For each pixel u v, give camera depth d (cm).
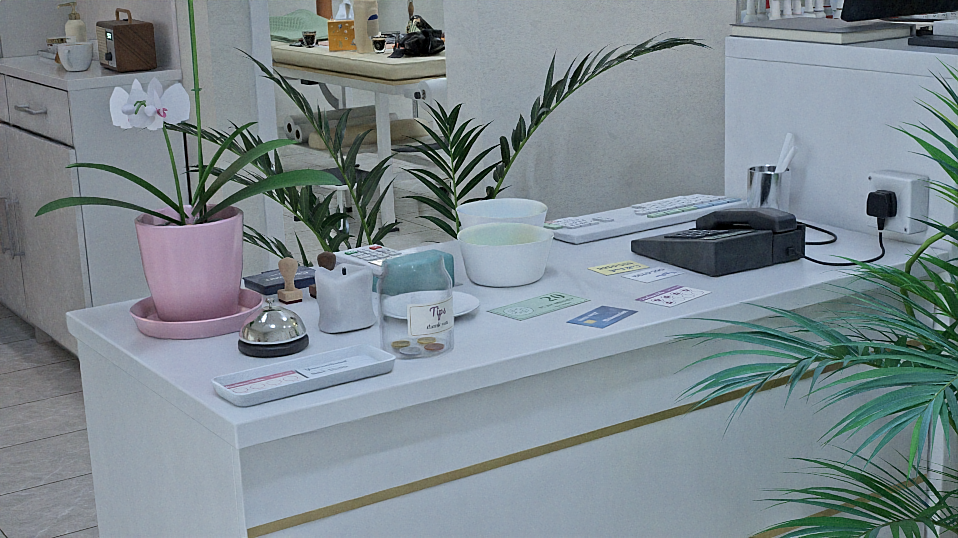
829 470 205.5
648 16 290.7
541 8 275.8
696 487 191.2
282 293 193.1
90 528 310.0
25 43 447.4
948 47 210.9
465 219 214.9
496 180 267.6
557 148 284.2
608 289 194.5
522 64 275.8
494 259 195.0
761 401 195.0
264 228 392.9
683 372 185.9
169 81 392.5
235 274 182.2
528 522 176.1
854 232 221.4
